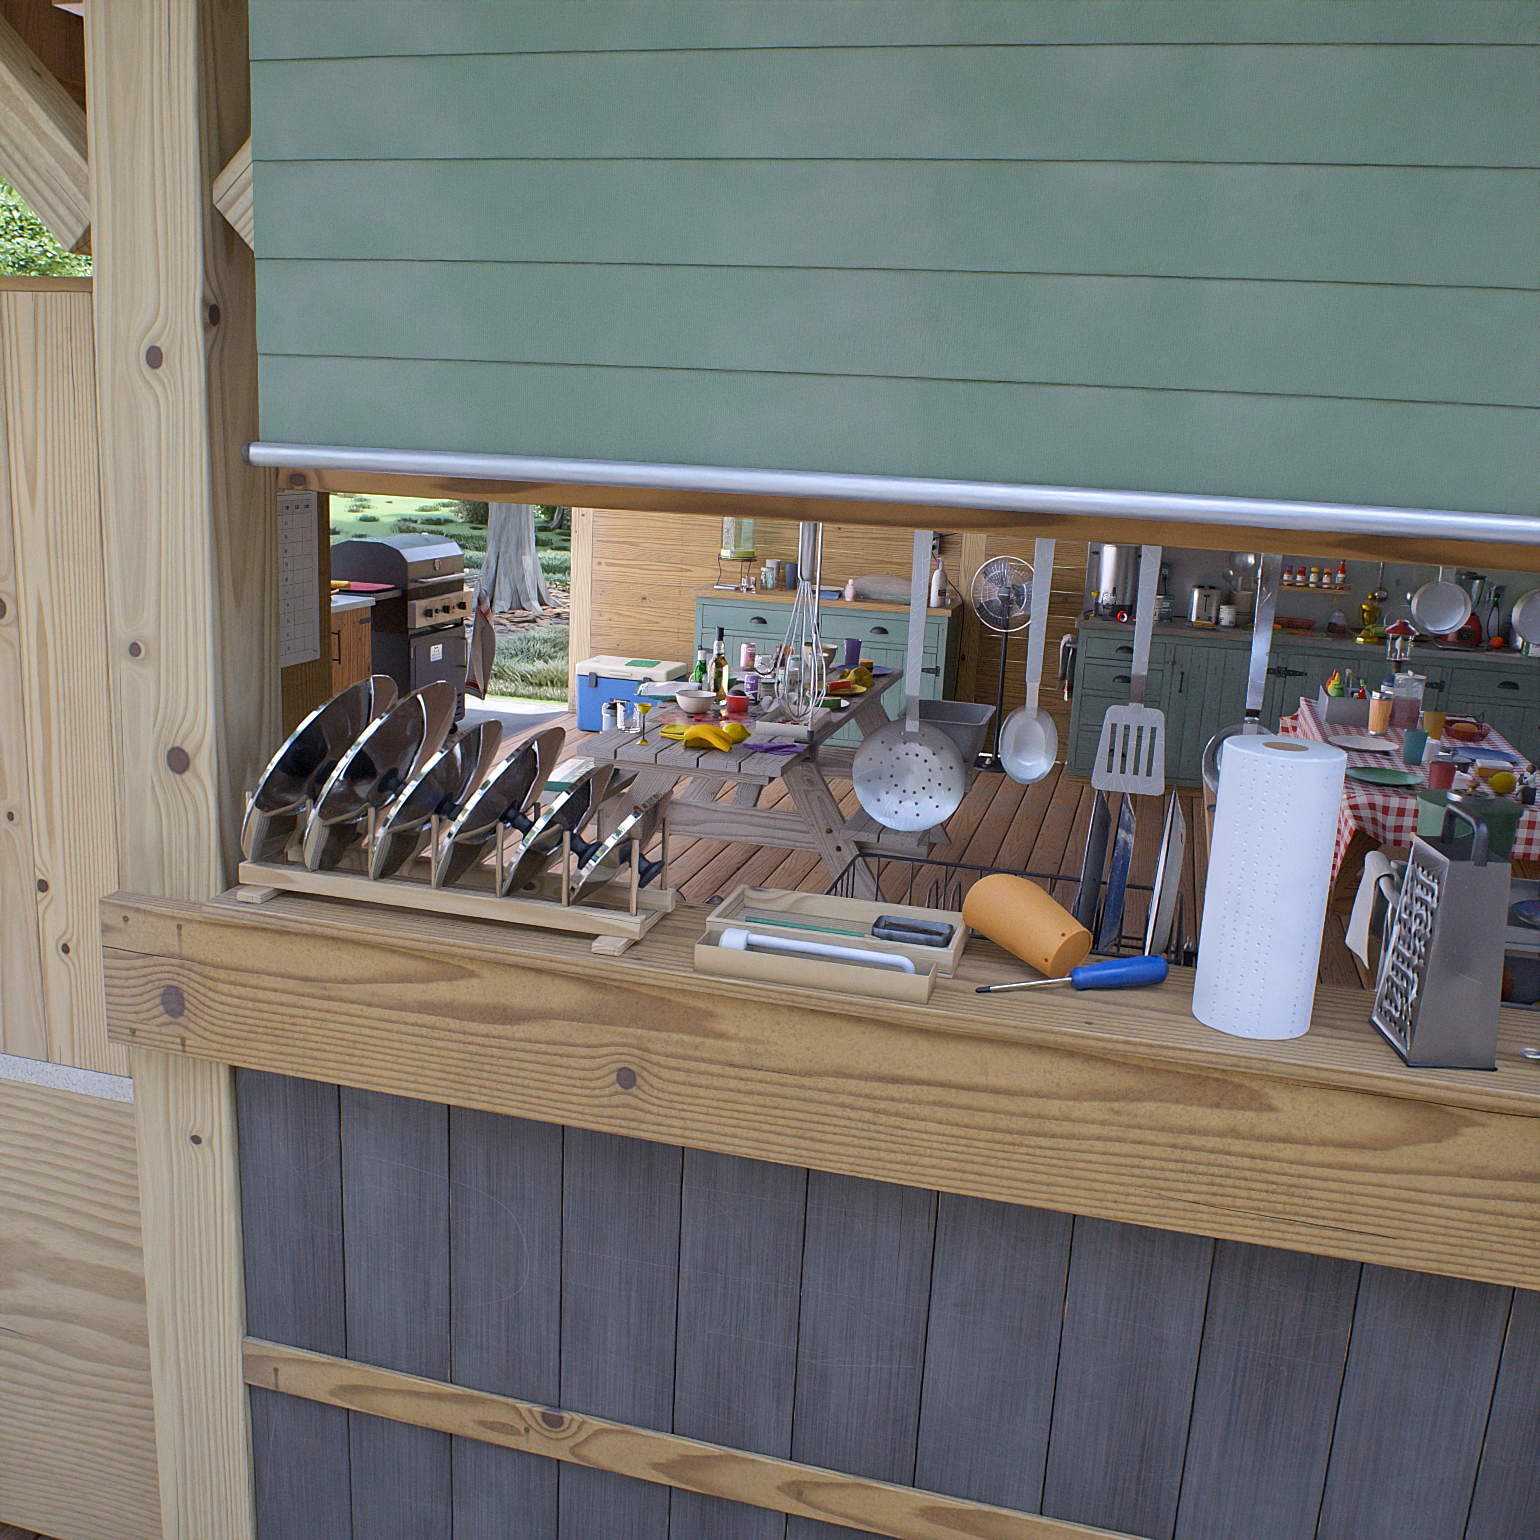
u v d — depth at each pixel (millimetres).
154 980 1732
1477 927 1358
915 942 1634
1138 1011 1491
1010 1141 1491
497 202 1418
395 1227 1775
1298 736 6428
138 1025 1753
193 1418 1912
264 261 1496
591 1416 1754
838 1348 1650
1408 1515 1514
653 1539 1772
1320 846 1392
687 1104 1579
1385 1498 1517
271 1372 1860
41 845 2016
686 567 9044
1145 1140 1453
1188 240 1264
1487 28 1169
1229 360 1277
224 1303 1856
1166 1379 1554
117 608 1685
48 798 1997
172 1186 1839
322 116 1444
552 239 1411
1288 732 6641
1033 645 1596
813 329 1366
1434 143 1198
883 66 1298
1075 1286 1559
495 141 1404
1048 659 8583
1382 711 5895
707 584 9031
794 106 1326
